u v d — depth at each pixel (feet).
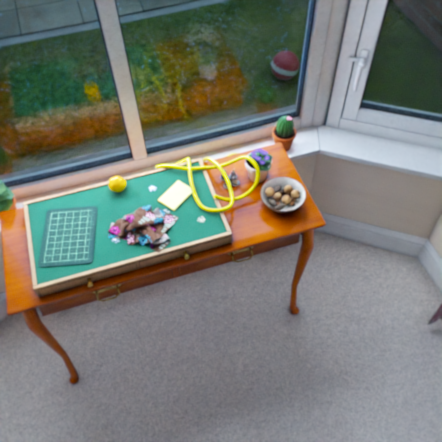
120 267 5.550
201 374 7.361
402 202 7.581
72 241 5.720
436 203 7.364
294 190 6.008
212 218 5.842
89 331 7.823
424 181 7.123
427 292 7.995
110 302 8.097
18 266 5.763
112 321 7.903
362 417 6.950
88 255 5.601
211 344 7.617
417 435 6.805
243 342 7.616
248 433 6.878
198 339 7.672
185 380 7.320
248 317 7.849
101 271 5.498
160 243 5.662
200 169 6.240
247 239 5.852
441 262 7.792
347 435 6.826
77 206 6.024
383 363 7.365
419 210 7.588
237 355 7.503
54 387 7.349
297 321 7.781
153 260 5.634
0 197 6.276
